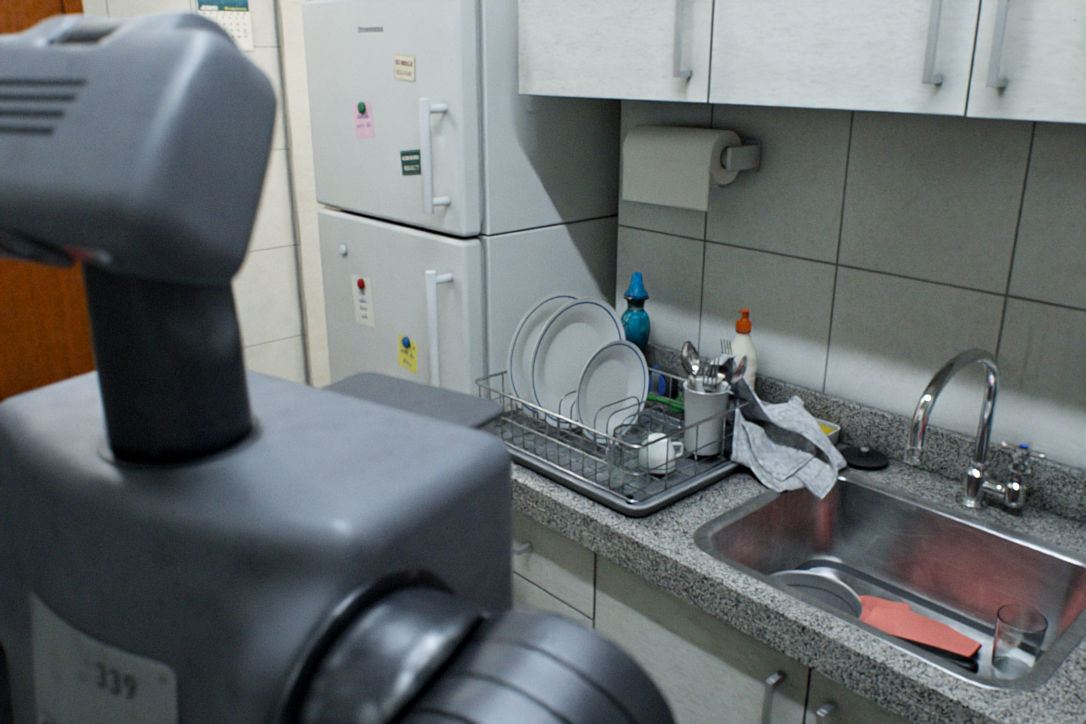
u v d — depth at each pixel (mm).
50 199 326
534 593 1621
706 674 1337
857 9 1181
